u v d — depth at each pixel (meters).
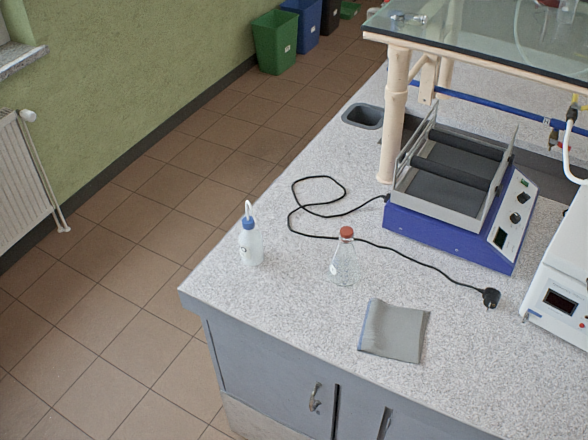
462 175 1.292
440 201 1.340
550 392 1.049
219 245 1.419
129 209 2.859
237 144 3.264
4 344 2.214
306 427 1.517
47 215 2.542
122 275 2.508
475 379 1.089
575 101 1.296
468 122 1.813
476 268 1.322
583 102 1.910
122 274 2.513
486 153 1.368
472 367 1.112
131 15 2.750
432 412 1.057
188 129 3.412
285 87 3.762
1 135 2.153
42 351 2.188
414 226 1.357
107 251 2.630
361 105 1.906
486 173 1.418
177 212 2.827
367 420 1.285
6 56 2.235
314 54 4.140
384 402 1.132
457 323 1.201
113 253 2.618
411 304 1.249
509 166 1.474
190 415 1.966
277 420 1.601
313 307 1.257
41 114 2.452
